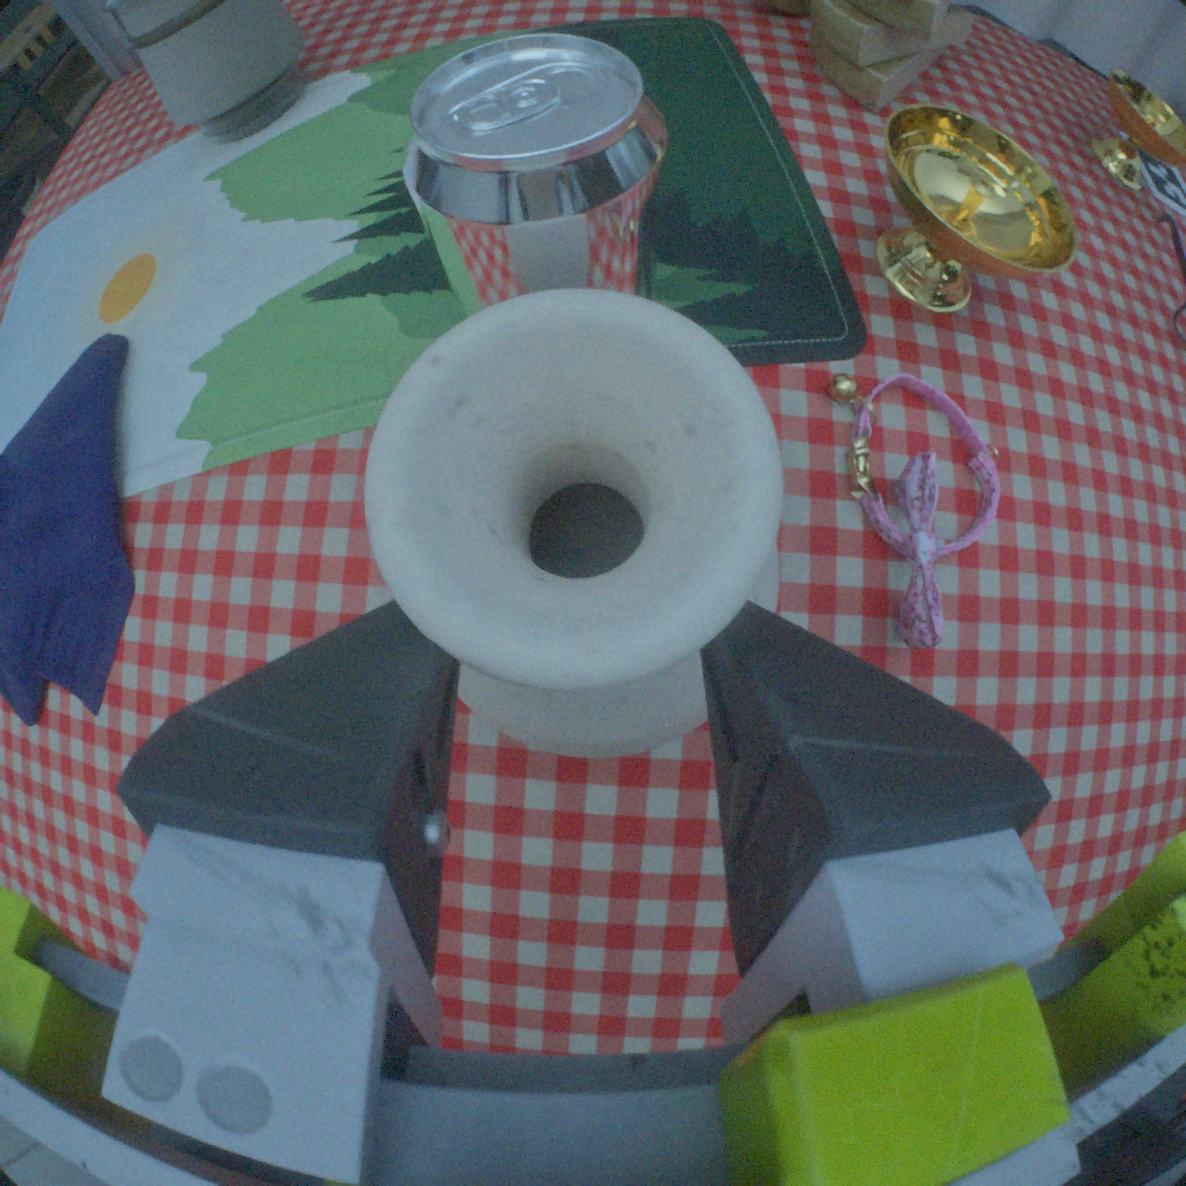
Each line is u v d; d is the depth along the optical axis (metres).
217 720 0.052
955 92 0.250
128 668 0.225
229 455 0.233
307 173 0.251
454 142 0.109
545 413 0.089
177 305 0.245
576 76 0.111
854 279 0.233
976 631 0.214
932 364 0.227
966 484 0.221
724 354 0.076
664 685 0.124
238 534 0.229
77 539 0.217
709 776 0.212
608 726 0.130
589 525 0.214
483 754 0.216
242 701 0.056
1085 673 0.210
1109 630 0.211
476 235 0.124
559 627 0.074
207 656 0.224
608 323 0.077
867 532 0.220
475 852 0.212
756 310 0.231
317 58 0.269
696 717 0.141
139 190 0.261
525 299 0.077
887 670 0.214
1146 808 0.199
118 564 0.223
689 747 0.214
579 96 0.110
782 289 0.232
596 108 0.109
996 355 0.227
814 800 0.051
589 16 0.262
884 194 0.238
